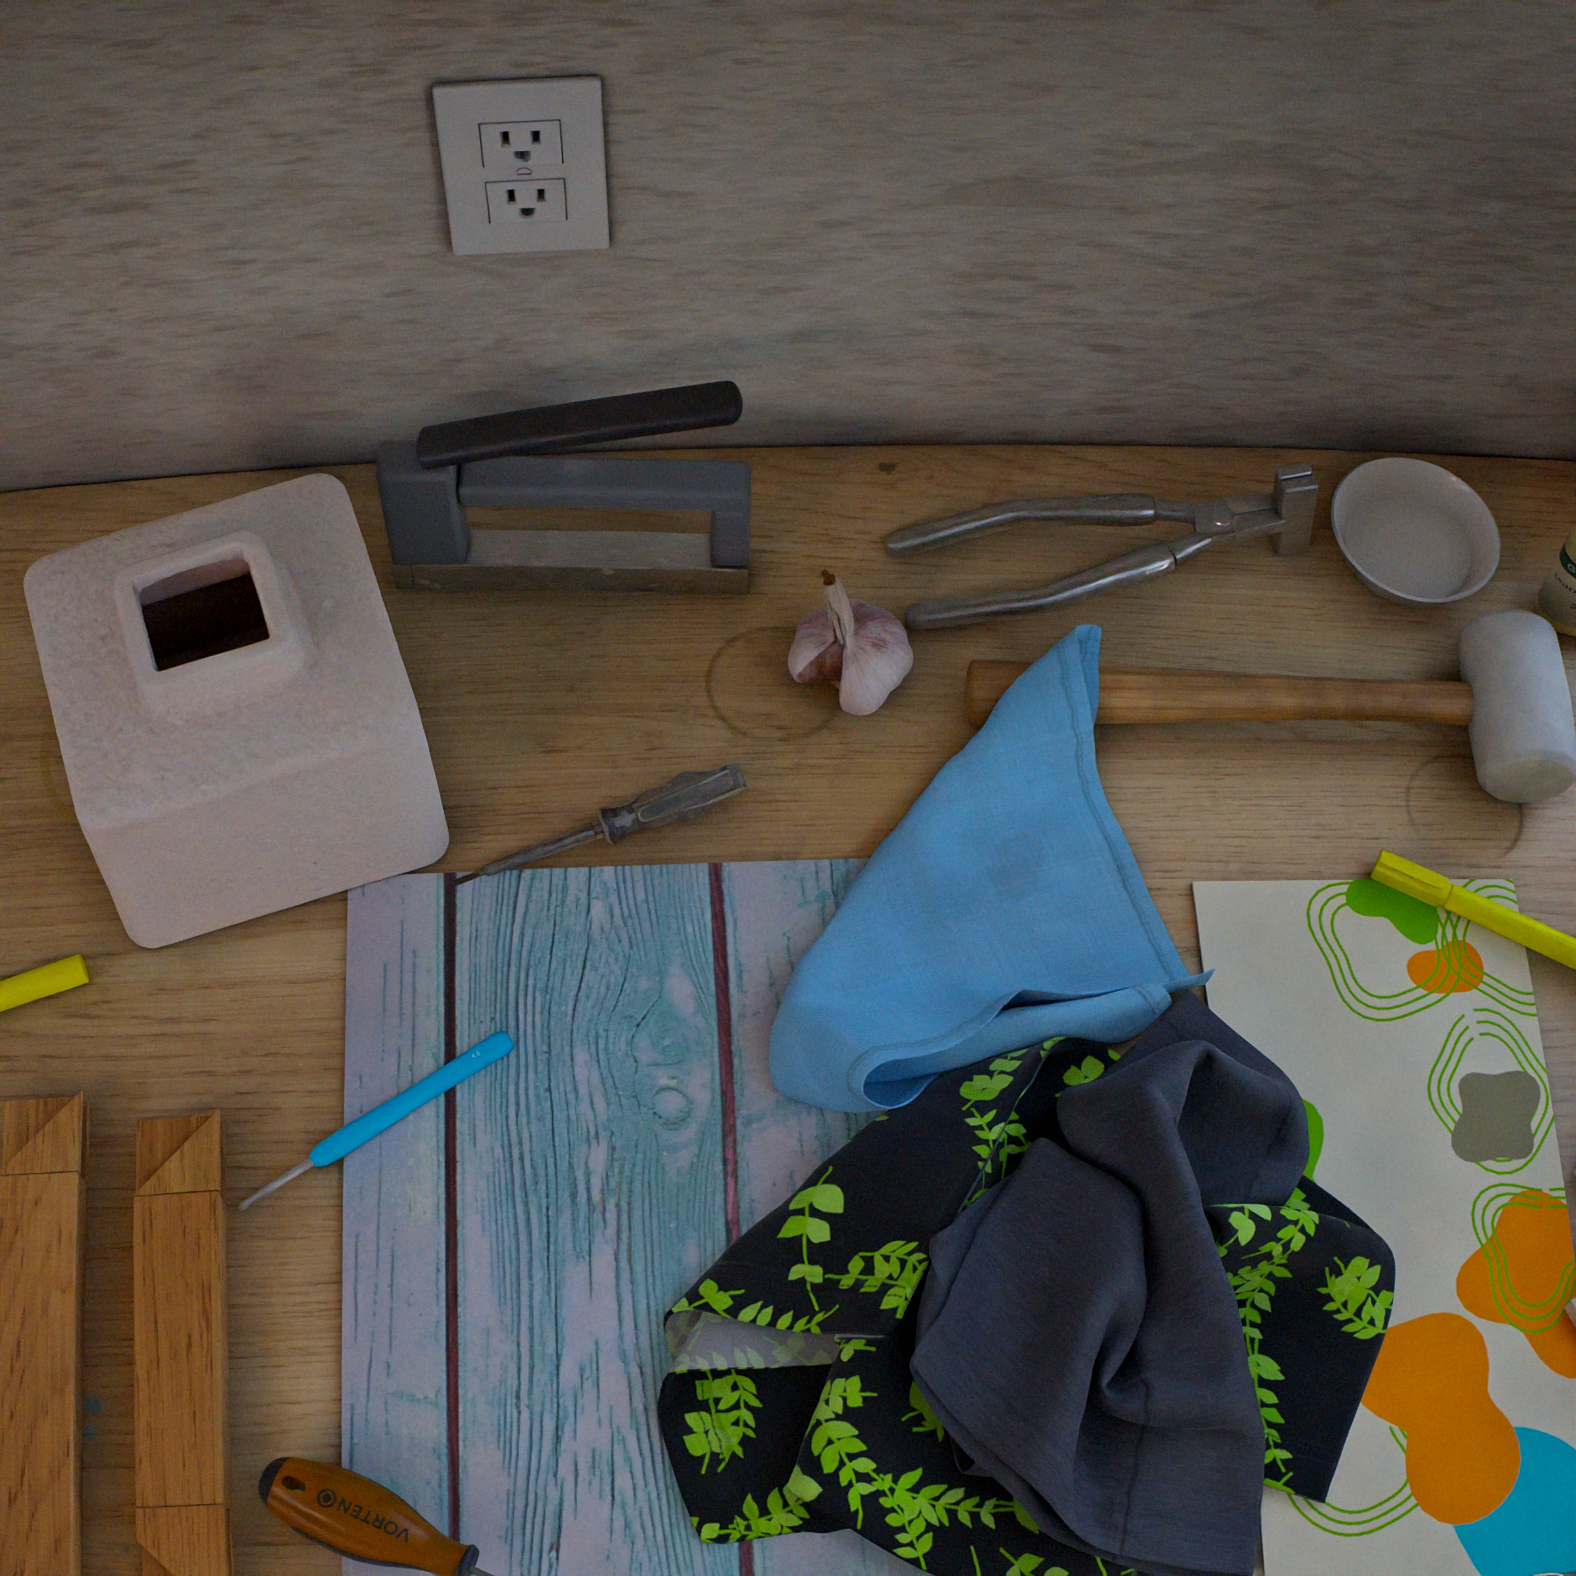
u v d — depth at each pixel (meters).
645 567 1.162
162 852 1.048
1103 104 0.966
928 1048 1.051
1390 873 1.107
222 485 1.213
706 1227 1.074
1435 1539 1.017
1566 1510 1.018
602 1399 1.050
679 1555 1.027
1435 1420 1.034
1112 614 1.173
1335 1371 1.038
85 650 1.042
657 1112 1.092
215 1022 1.115
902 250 1.066
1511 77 0.929
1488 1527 1.017
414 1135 1.092
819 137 0.991
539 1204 1.079
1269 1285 1.041
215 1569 1.014
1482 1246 1.059
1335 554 1.183
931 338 1.129
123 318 1.094
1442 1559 1.014
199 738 1.023
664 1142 1.087
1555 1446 1.028
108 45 0.917
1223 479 1.198
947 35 0.928
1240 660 1.163
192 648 1.162
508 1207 1.079
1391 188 1.008
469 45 0.932
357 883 1.126
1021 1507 1.013
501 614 1.181
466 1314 1.064
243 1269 1.076
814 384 1.165
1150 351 1.135
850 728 1.155
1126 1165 1.033
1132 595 1.176
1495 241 1.038
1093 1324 0.993
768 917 1.121
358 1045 1.106
